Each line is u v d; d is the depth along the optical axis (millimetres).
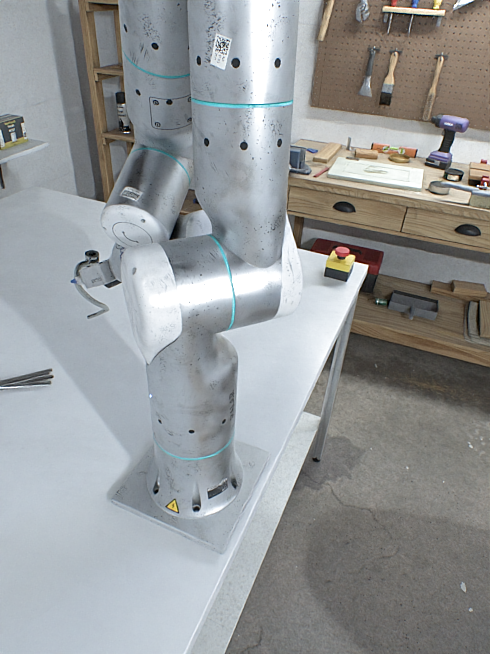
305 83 2421
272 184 489
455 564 1633
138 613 626
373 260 2587
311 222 2825
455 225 1975
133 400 935
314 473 1907
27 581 651
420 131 2351
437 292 2675
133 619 620
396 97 2285
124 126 2625
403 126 2366
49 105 2522
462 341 2335
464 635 1455
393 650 1413
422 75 2198
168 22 486
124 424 884
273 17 406
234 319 550
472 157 2331
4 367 993
